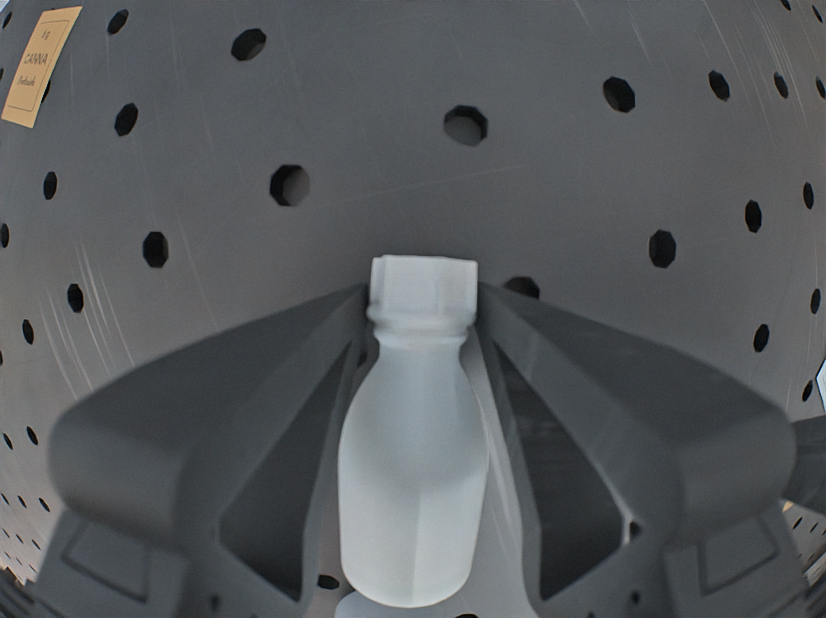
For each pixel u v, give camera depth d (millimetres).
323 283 105
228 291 106
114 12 84
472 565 127
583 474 59
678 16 79
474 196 98
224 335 55
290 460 63
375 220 100
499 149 95
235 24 88
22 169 98
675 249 98
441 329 81
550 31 86
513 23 86
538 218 98
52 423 125
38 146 96
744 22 74
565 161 95
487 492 118
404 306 81
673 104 88
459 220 100
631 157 93
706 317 102
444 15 87
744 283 98
